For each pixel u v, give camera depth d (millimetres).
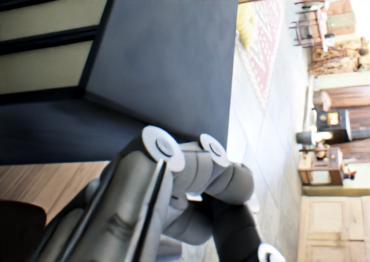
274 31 4179
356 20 6112
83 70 112
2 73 135
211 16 208
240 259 119
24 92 121
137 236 68
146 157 94
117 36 126
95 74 113
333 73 6198
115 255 63
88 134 151
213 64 199
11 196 253
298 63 5297
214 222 136
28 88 125
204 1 202
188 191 116
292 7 5583
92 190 100
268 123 3381
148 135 102
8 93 123
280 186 3417
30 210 239
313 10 5639
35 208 243
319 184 4216
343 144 5198
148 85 139
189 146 122
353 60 6360
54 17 144
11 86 129
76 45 130
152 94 140
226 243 126
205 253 1915
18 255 227
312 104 5488
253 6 3525
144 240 68
